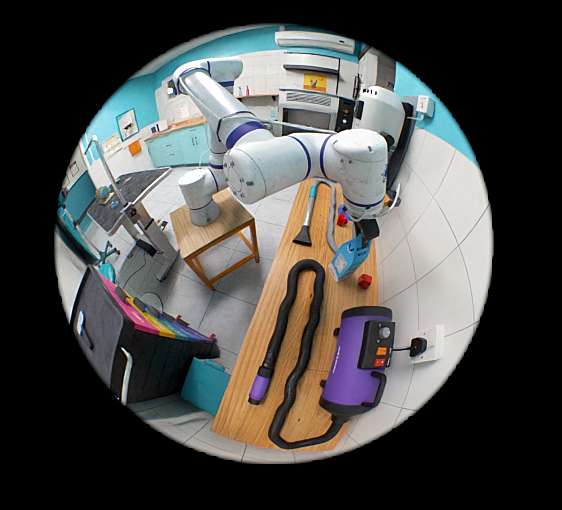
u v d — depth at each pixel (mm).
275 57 958
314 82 1221
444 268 211
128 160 1797
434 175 257
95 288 242
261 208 1681
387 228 606
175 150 2152
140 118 1499
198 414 316
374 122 387
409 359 210
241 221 863
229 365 663
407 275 385
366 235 325
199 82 194
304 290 578
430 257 281
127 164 1817
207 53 809
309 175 272
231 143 223
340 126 1359
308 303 546
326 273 620
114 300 245
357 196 247
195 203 732
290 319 511
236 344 892
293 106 1314
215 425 223
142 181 710
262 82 1387
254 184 201
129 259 1245
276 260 657
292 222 788
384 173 193
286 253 678
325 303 544
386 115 328
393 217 558
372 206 252
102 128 733
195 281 1163
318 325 494
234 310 1043
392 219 566
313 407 296
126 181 781
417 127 280
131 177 810
